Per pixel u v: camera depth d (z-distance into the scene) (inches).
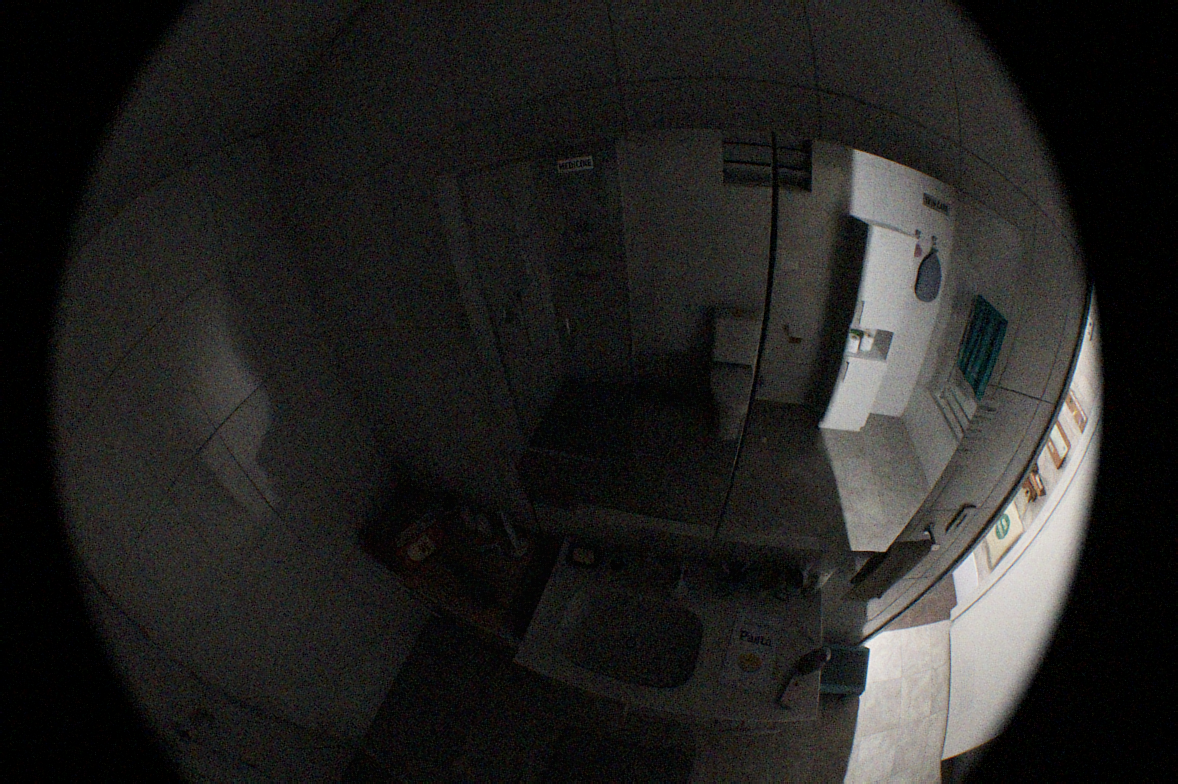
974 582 26.25
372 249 27.97
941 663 22.88
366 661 46.03
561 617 35.28
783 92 11.00
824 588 32.63
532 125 17.29
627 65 13.35
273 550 32.02
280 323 33.48
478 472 43.68
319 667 35.25
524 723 46.16
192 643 13.51
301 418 38.23
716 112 13.36
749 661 26.27
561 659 31.12
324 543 41.44
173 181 11.67
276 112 20.24
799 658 24.40
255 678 22.13
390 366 37.83
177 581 14.77
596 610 39.64
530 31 13.25
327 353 41.98
